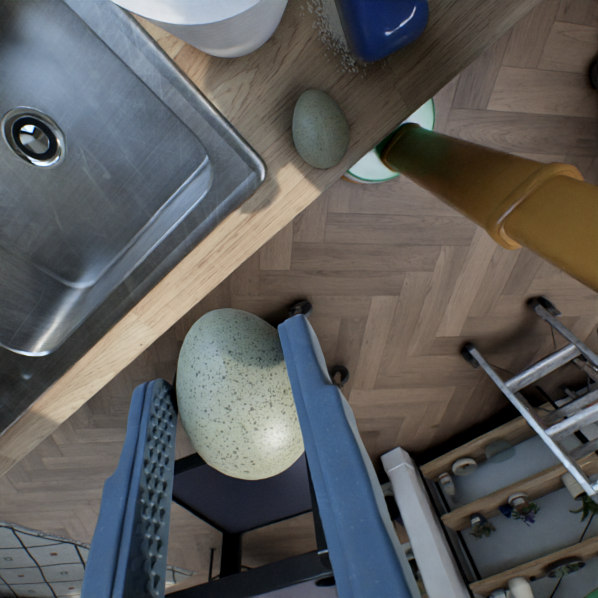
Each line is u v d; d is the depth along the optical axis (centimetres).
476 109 122.2
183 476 115.9
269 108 36.0
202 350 12.2
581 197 47.4
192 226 42.1
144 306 48.2
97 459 215.4
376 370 193.6
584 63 117.1
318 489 8.1
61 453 208.6
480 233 150.8
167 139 51.9
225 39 19.5
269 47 33.1
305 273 153.6
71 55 45.1
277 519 140.4
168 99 34.4
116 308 47.6
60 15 42.8
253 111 36.0
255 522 140.1
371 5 27.8
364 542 7.0
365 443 233.7
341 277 156.6
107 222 58.1
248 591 77.1
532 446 222.9
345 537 7.1
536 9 107.3
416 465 237.4
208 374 11.9
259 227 43.3
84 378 54.7
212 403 11.8
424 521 201.2
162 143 52.1
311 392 9.9
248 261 147.5
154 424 11.9
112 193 55.5
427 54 34.6
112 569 8.6
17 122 48.7
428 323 177.6
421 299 168.3
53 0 41.9
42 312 56.8
